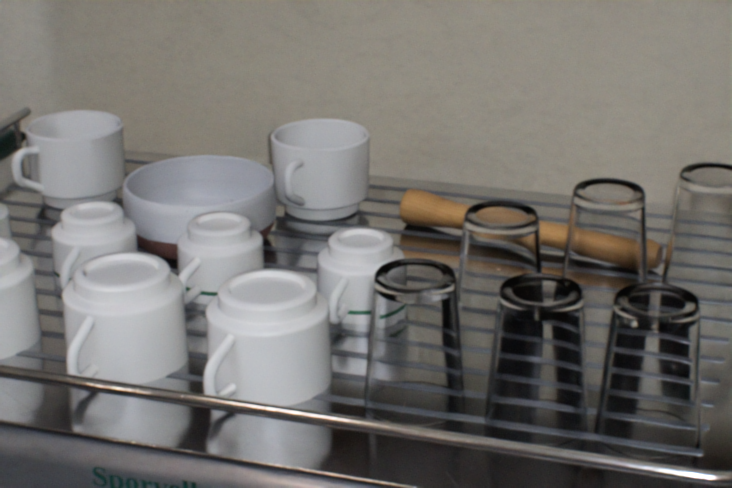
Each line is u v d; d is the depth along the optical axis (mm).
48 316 1036
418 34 1288
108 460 878
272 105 1354
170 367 954
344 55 1316
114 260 974
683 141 1252
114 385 870
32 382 947
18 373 887
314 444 873
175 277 971
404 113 1318
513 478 837
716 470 844
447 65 1290
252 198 1109
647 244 1090
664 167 1265
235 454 864
